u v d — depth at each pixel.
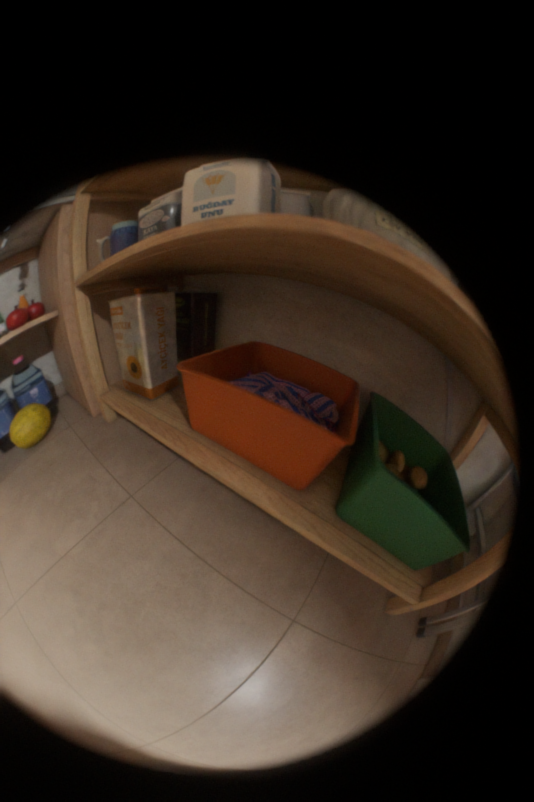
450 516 0.158
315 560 0.352
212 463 0.366
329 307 0.307
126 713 0.106
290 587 0.318
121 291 0.421
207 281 0.442
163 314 0.362
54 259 0.180
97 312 0.416
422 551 0.166
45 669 0.122
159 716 0.116
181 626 0.269
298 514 0.300
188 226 0.088
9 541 0.311
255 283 0.373
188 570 0.344
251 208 0.071
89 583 0.301
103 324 0.462
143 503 0.436
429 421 0.266
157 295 0.313
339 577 0.320
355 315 0.275
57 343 0.502
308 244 0.077
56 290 0.276
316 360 0.431
